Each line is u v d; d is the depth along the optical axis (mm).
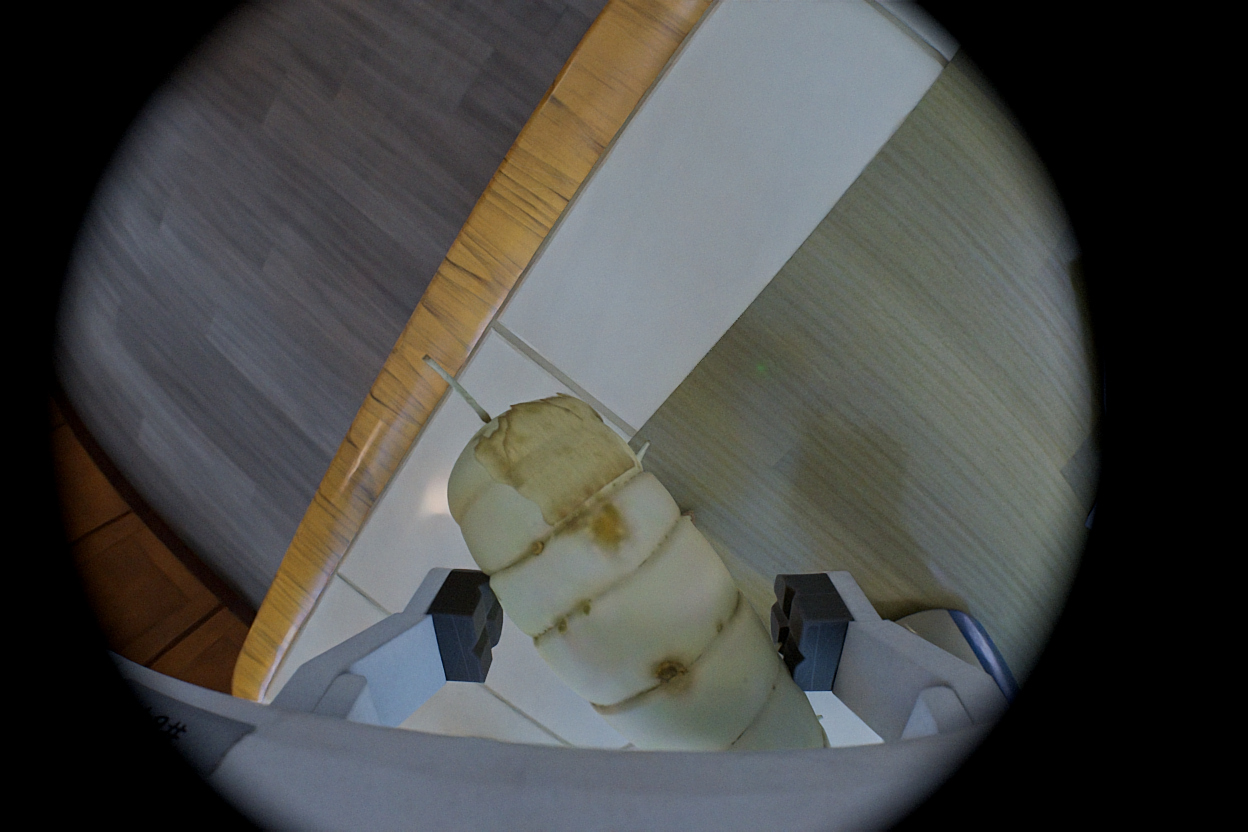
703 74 165
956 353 172
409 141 937
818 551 209
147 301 1231
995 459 180
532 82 854
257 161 1025
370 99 927
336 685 67
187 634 1250
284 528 1350
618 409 211
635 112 176
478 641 91
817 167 166
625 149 180
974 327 168
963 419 179
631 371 205
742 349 191
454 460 239
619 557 75
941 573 199
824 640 78
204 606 1328
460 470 86
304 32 909
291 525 1338
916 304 171
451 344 220
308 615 306
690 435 207
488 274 206
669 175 179
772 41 156
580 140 182
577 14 800
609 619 73
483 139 905
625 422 215
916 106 151
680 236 185
